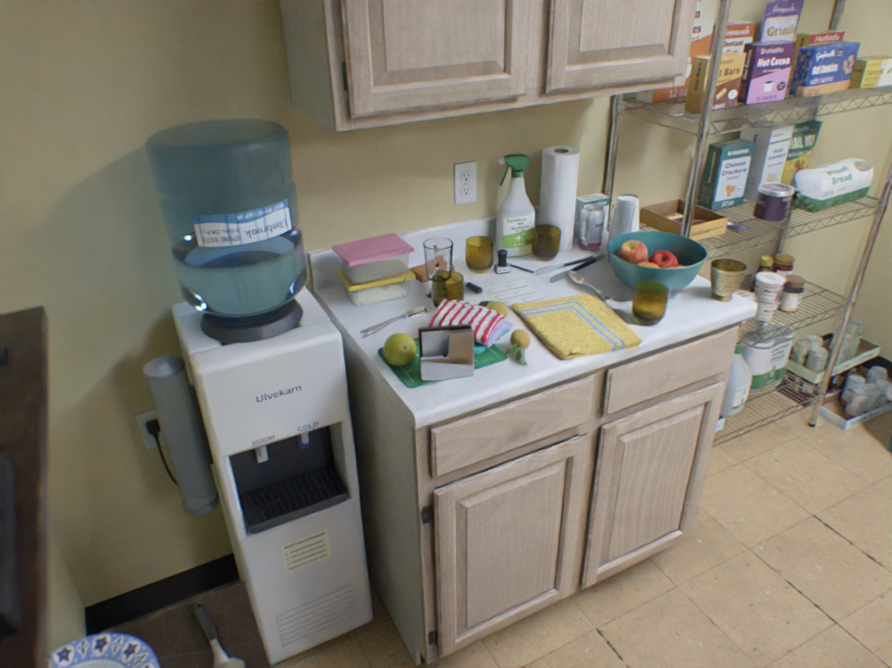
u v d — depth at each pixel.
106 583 1.866
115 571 1.863
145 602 1.954
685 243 1.716
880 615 1.914
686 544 2.152
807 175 2.076
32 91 1.292
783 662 1.795
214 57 1.411
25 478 0.532
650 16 1.484
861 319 2.945
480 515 1.492
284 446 1.629
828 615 1.917
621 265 1.615
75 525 1.743
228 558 2.025
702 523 2.229
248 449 1.452
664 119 2.060
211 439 1.406
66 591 1.705
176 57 1.379
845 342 2.732
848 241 2.828
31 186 1.361
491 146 1.818
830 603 1.952
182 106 1.424
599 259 1.866
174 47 1.369
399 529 1.612
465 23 1.294
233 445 1.427
